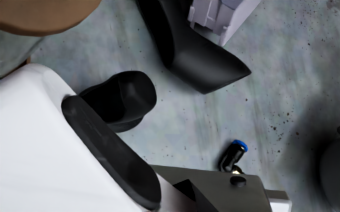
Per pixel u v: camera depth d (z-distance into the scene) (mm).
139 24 552
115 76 430
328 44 647
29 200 135
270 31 616
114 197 133
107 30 537
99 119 153
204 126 563
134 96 411
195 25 578
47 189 134
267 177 583
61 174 134
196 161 553
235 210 215
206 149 559
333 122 631
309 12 644
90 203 133
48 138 134
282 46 619
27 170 135
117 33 541
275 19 622
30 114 135
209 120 566
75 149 134
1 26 281
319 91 630
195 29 577
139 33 551
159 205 146
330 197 573
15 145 135
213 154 561
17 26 280
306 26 638
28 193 135
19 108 135
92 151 137
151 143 536
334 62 646
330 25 654
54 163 134
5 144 136
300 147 606
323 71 637
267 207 220
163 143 541
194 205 159
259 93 596
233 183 237
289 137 602
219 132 568
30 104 135
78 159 133
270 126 595
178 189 165
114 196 133
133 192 136
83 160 133
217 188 232
